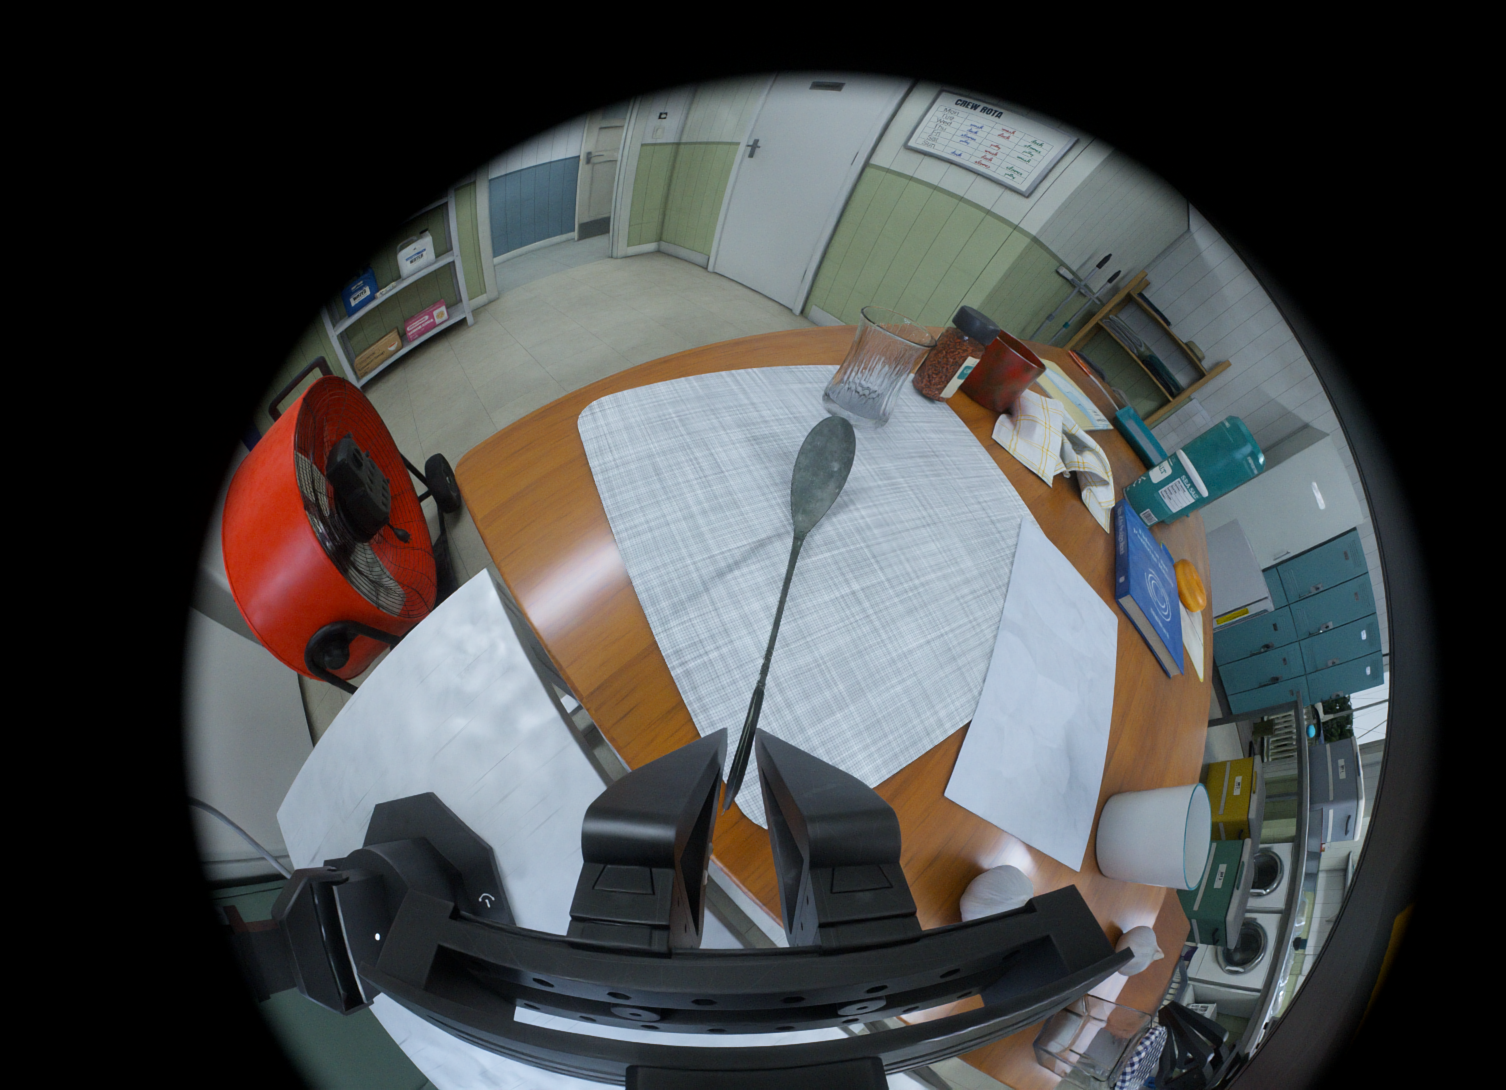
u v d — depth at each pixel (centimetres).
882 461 25.1
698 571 19.3
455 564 74.2
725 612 19.3
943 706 22.2
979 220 52.6
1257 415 78.8
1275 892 115.8
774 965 5.4
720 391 22.3
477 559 76.8
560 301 98.9
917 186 47.9
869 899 6.6
